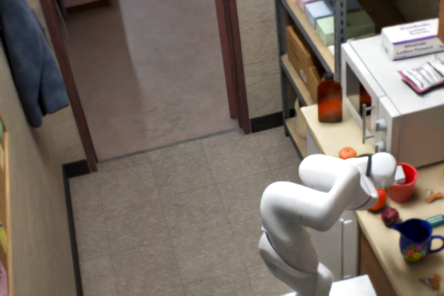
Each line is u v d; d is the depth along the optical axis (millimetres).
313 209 1586
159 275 3456
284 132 4144
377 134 2524
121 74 4778
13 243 2169
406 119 2353
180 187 3903
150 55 4914
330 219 1590
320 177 1677
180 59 4838
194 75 4681
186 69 4742
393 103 2382
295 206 1609
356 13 3112
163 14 5314
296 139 3950
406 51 2537
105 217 3789
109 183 3985
